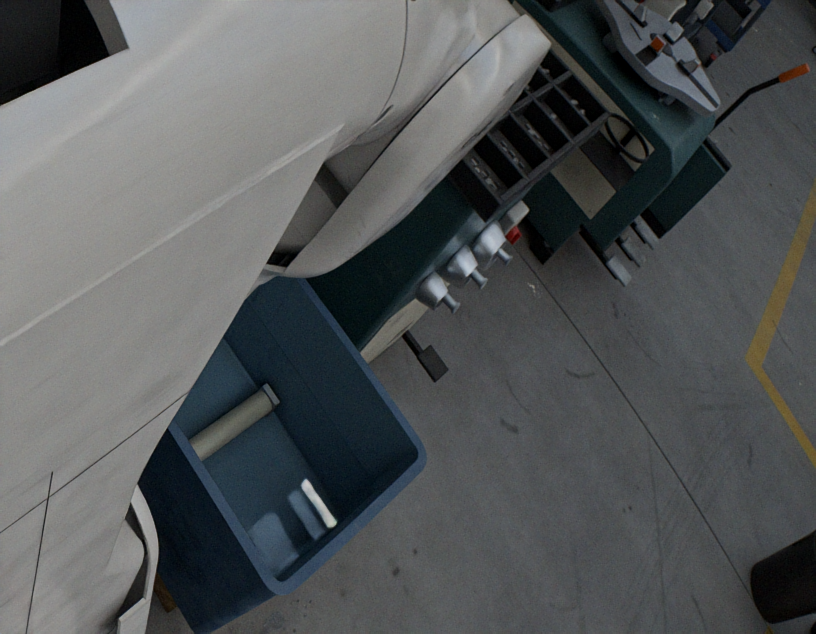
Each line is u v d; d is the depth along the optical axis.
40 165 0.124
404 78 0.187
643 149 1.648
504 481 1.716
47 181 0.125
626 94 1.648
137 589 0.486
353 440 1.334
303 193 0.188
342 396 1.322
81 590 0.343
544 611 1.547
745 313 2.154
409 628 1.517
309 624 1.512
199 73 0.138
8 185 0.122
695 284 2.184
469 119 0.220
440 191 1.063
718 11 2.892
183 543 1.282
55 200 0.128
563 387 1.881
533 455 1.761
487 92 0.215
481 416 1.807
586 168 1.846
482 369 1.882
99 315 0.156
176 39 0.134
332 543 1.087
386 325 1.351
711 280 2.211
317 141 0.173
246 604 1.151
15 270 0.129
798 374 2.040
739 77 3.136
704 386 1.948
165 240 0.153
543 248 2.083
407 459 1.208
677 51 1.688
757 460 1.822
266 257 0.201
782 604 1.469
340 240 0.284
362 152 0.254
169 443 1.193
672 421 1.863
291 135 0.163
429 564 1.595
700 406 1.905
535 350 1.936
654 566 1.618
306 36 0.152
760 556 1.647
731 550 1.653
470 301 1.997
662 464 1.782
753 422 1.898
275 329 1.442
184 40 0.135
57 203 0.128
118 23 0.129
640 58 1.607
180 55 0.135
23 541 0.229
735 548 1.657
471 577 1.583
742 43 3.401
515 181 0.997
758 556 1.647
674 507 1.713
